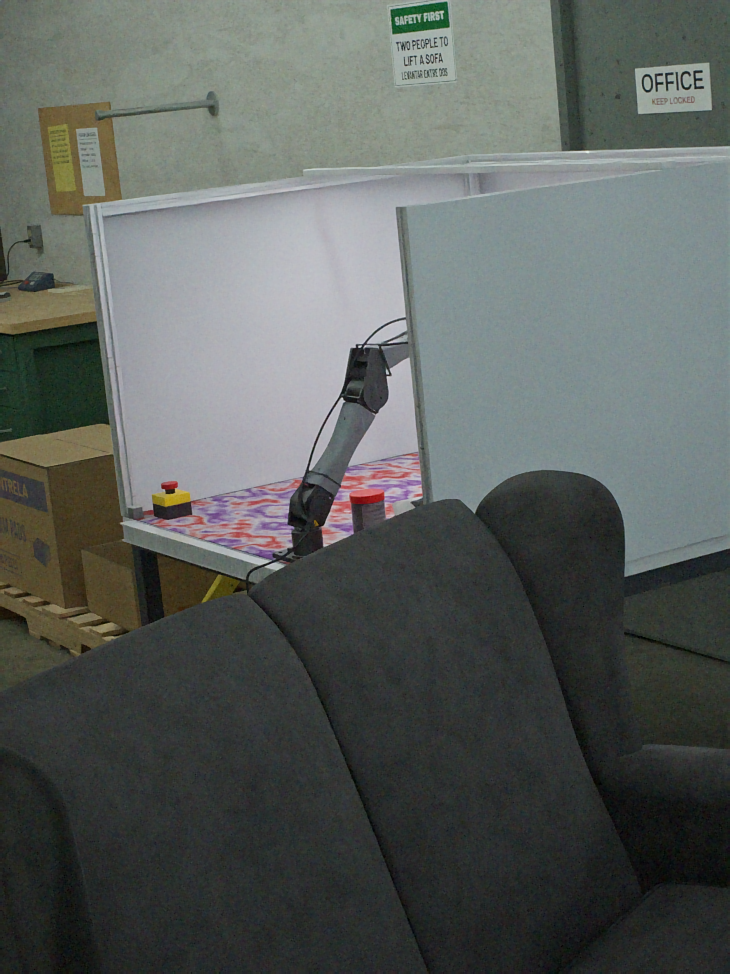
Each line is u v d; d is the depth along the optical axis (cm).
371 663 274.1
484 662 292.1
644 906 300.5
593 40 563.4
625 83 555.1
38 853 207.4
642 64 547.6
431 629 285.7
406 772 272.8
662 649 583.8
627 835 312.9
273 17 705.3
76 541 646.8
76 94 858.4
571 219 381.1
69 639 639.0
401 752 273.1
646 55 545.5
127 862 228.7
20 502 664.3
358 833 262.2
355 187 512.3
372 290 518.5
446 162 522.4
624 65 554.1
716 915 286.7
